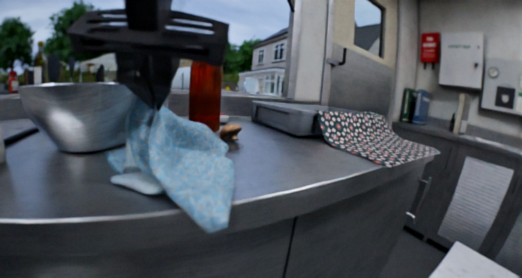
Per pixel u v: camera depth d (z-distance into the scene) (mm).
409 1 1289
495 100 899
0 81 5841
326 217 292
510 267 561
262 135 474
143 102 212
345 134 484
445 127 1337
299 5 794
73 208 121
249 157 308
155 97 194
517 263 528
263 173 251
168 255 177
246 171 252
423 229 1191
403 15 1267
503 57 829
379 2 1086
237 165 270
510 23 712
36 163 174
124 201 150
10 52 10146
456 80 1130
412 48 1433
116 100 226
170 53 149
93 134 224
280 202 205
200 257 197
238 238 216
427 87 1469
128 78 154
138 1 110
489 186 795
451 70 1155
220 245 206
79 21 118
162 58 151
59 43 10126
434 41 1310
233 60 18939
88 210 125
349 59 1043
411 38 1396
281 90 11308
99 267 141
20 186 120
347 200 310
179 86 4033
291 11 765
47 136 197
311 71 929
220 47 150
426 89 1481
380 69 1222
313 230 284
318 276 346
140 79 169
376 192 364
